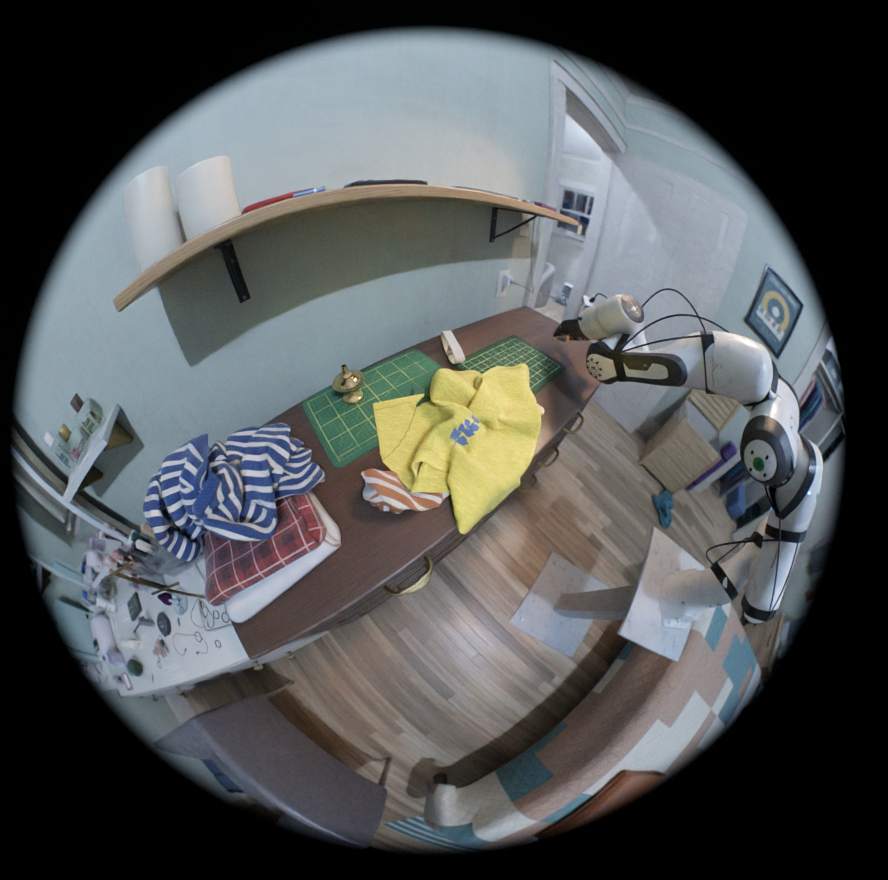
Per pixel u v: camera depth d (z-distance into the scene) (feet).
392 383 1.916
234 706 0.855
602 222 2.841
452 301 2.282
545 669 2.391
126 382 0.665
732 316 1.592
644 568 1.352
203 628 0.945
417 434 1.605
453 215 1.496
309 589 1.031
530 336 2.442
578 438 5.075
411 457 1.507
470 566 3.579
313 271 1.259
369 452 1.543
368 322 1.865
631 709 0.759
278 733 0.884
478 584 3.396
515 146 1.009
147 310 0.580
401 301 1.916
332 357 1.871
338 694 2.173
